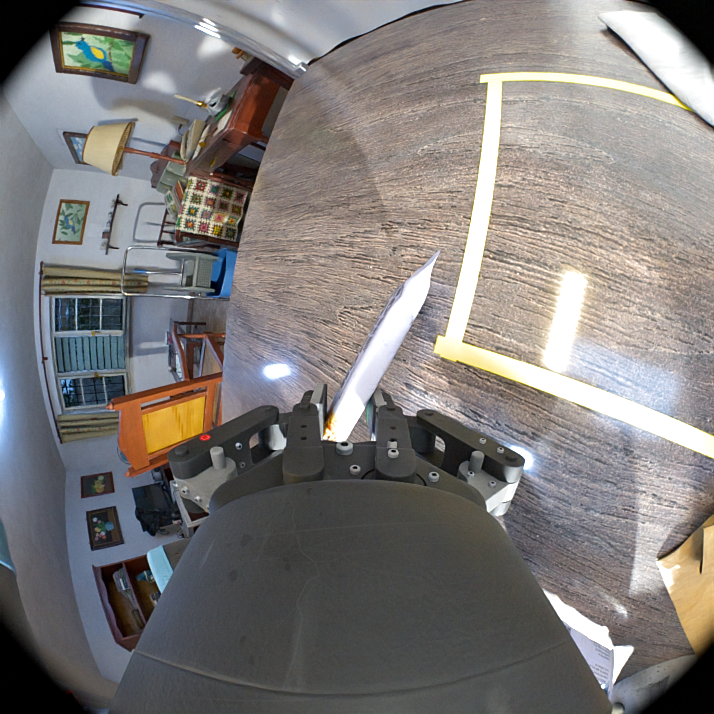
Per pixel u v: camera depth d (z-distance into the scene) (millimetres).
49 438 1550
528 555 136
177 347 1211
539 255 136
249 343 364
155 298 2638
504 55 110
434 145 172
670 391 83
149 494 2226
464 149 157
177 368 2096
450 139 162
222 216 1709
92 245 1755
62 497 1447
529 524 139
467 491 67
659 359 89
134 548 1616
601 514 106
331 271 251
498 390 159
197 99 787
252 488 64
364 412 232
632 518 90
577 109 92
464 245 168
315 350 270
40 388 1503
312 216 268
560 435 132
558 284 130
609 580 88
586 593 97
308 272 273
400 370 207
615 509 100
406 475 64
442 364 184
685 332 75
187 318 3079
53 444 1639
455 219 170
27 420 1065
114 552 1415
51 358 1632
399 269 203
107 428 2269
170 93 671
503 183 143
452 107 155
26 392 1125
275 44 228
